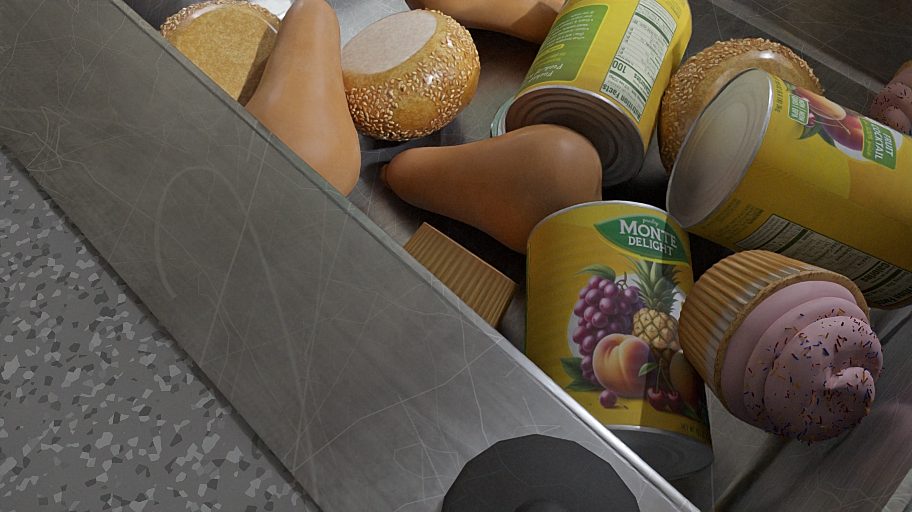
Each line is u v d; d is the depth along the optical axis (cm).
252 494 16.9
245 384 18.2
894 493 16.7
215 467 17.3
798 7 44.8
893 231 29.1
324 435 17.5
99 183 21.6
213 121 22.8
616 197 40.1
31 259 20.4
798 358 22.6
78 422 17.9
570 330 28.4
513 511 15.5
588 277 29.2
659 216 30.9
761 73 30.3
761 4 46.5
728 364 24.1
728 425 33.3
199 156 22.1
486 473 16.1
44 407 18.1
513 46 46.5
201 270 19.9
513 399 17.9
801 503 22.6
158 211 21.0
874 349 23.5
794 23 45.7
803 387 22.7
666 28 37.8
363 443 17.3
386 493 16.7
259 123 22.8
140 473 17.2
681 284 29.8
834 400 23.3
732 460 32.5
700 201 31.1
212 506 16.8
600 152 37.2
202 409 18.0
